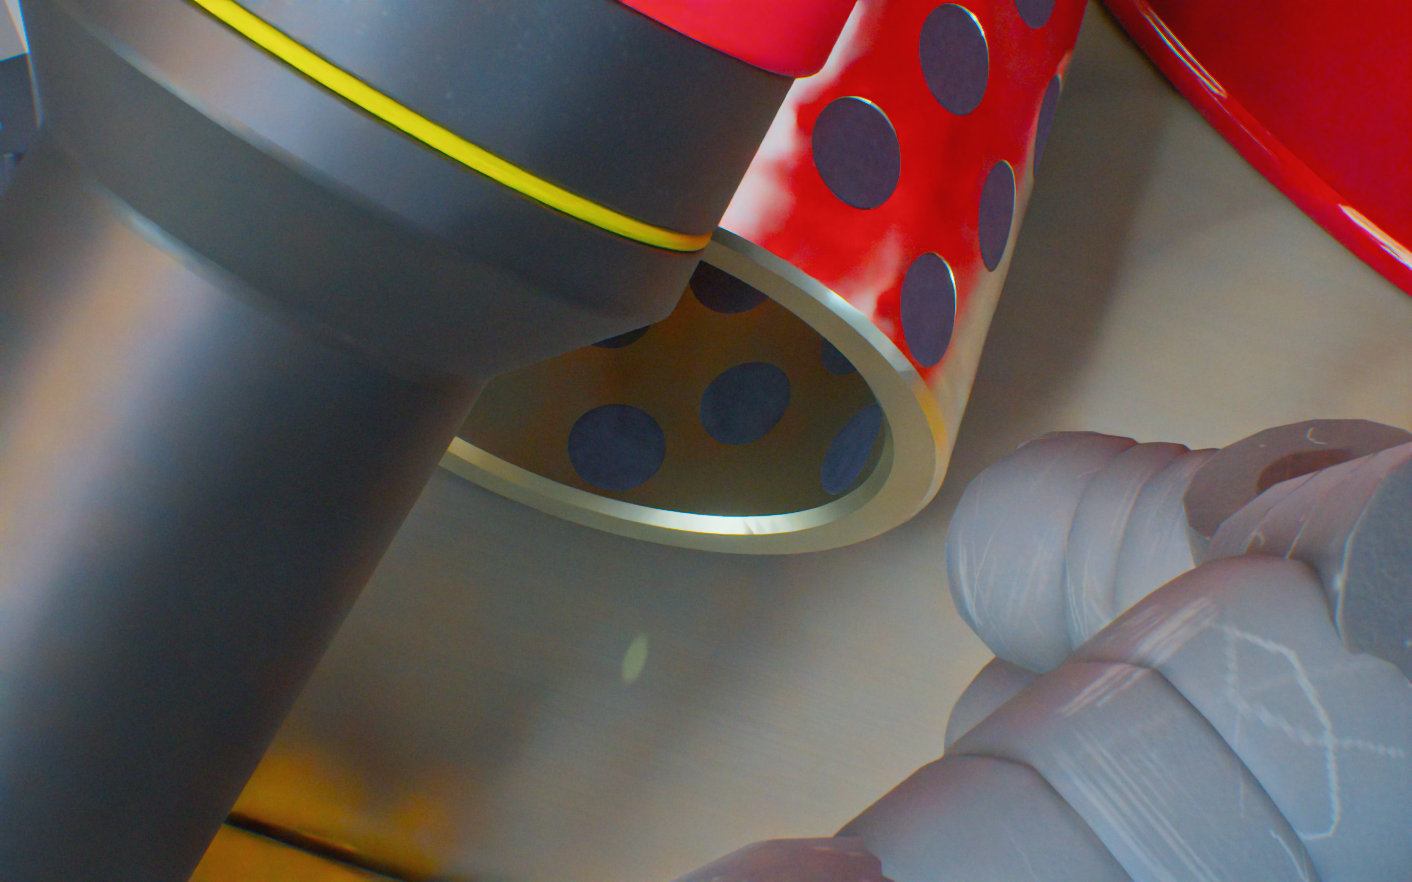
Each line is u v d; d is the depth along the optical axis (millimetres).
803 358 305
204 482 208
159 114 199
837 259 263
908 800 154
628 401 307
